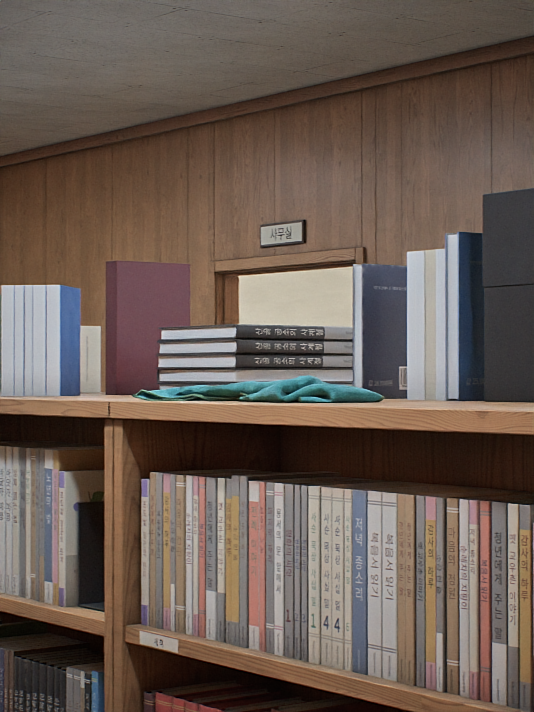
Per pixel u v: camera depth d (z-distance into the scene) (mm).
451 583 1715
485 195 2126
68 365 2687
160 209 7072
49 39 5336
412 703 1728
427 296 2233
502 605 1656
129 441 2193
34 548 2430
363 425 1779
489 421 1625
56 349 2641
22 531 2462
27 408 2382
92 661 2447
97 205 7493
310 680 1866
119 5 4846
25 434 2951
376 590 1811
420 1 4794
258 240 6503
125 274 2853
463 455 2046
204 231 6804
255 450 2319
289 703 2103
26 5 4846
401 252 5821
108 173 7418
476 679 1683
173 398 2176
